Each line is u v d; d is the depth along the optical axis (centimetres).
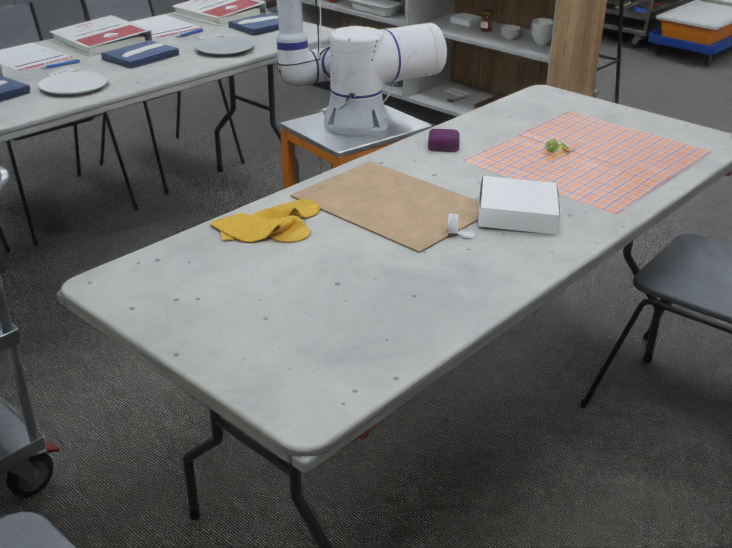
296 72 312.1
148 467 239.9
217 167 409.9
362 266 188.4
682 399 267.3
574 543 217.8
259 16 359.3
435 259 191.3
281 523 222.7
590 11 404.9
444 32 438.5
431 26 266.3
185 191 392.2
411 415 259.7
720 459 244.5
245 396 149.8
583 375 277.3
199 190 393.2
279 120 469.8
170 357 159.3
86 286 180.4
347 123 261.7
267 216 206.6
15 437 223.3
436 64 266.7
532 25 416.2
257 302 175.6
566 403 265.2
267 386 152.2
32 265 334.3
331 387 152.1
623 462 243.1
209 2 372.3
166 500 229.3
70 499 229.4
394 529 221.3
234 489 232.9
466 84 485.9
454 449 247.1
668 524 223.5
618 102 491.1
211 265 188.2
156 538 218.2
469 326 168.8
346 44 251.3
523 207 201.7
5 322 202.5
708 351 289.1
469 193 220.5
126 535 218.9
